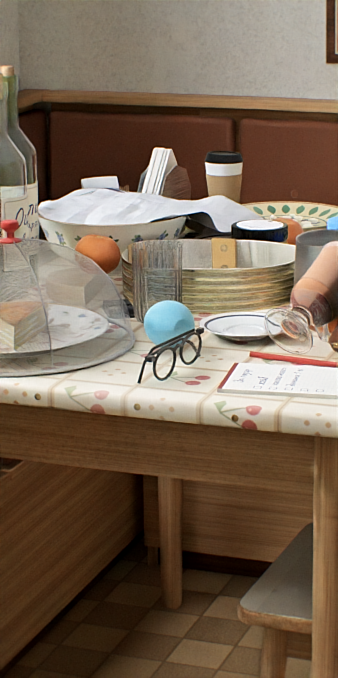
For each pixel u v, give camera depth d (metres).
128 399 1.847
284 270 2.193
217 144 3.312
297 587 2.059
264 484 1.891
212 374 1.924
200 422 1.823
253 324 2.114
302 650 2.022
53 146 3.437
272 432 1.873
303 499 3.088
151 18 3.379
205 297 2.181
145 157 3.372
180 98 3.308
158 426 1.921
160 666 2.827
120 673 2.802
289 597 2.030
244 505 3.133
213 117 3.314
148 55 3.401
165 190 2.794
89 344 2.055
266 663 2.031
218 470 1.907
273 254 2.328
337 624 1.880
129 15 3.394
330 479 1.839
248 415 1.800
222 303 2.180
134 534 3.266
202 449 1.908
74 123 3.409
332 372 1.908
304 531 2.240
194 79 3.379
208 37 3.347
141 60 3.408
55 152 3.439
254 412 1.797
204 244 2.362
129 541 3.242
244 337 2.040
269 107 3.248
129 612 3.044
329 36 3.243
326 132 3.228
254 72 3.331
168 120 3.338
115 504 3.155
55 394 1.876
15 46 3.479
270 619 1.984
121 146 3.385
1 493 2.662
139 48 3.404
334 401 1.818
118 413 1.855
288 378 1.887
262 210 2.798
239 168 2.810
